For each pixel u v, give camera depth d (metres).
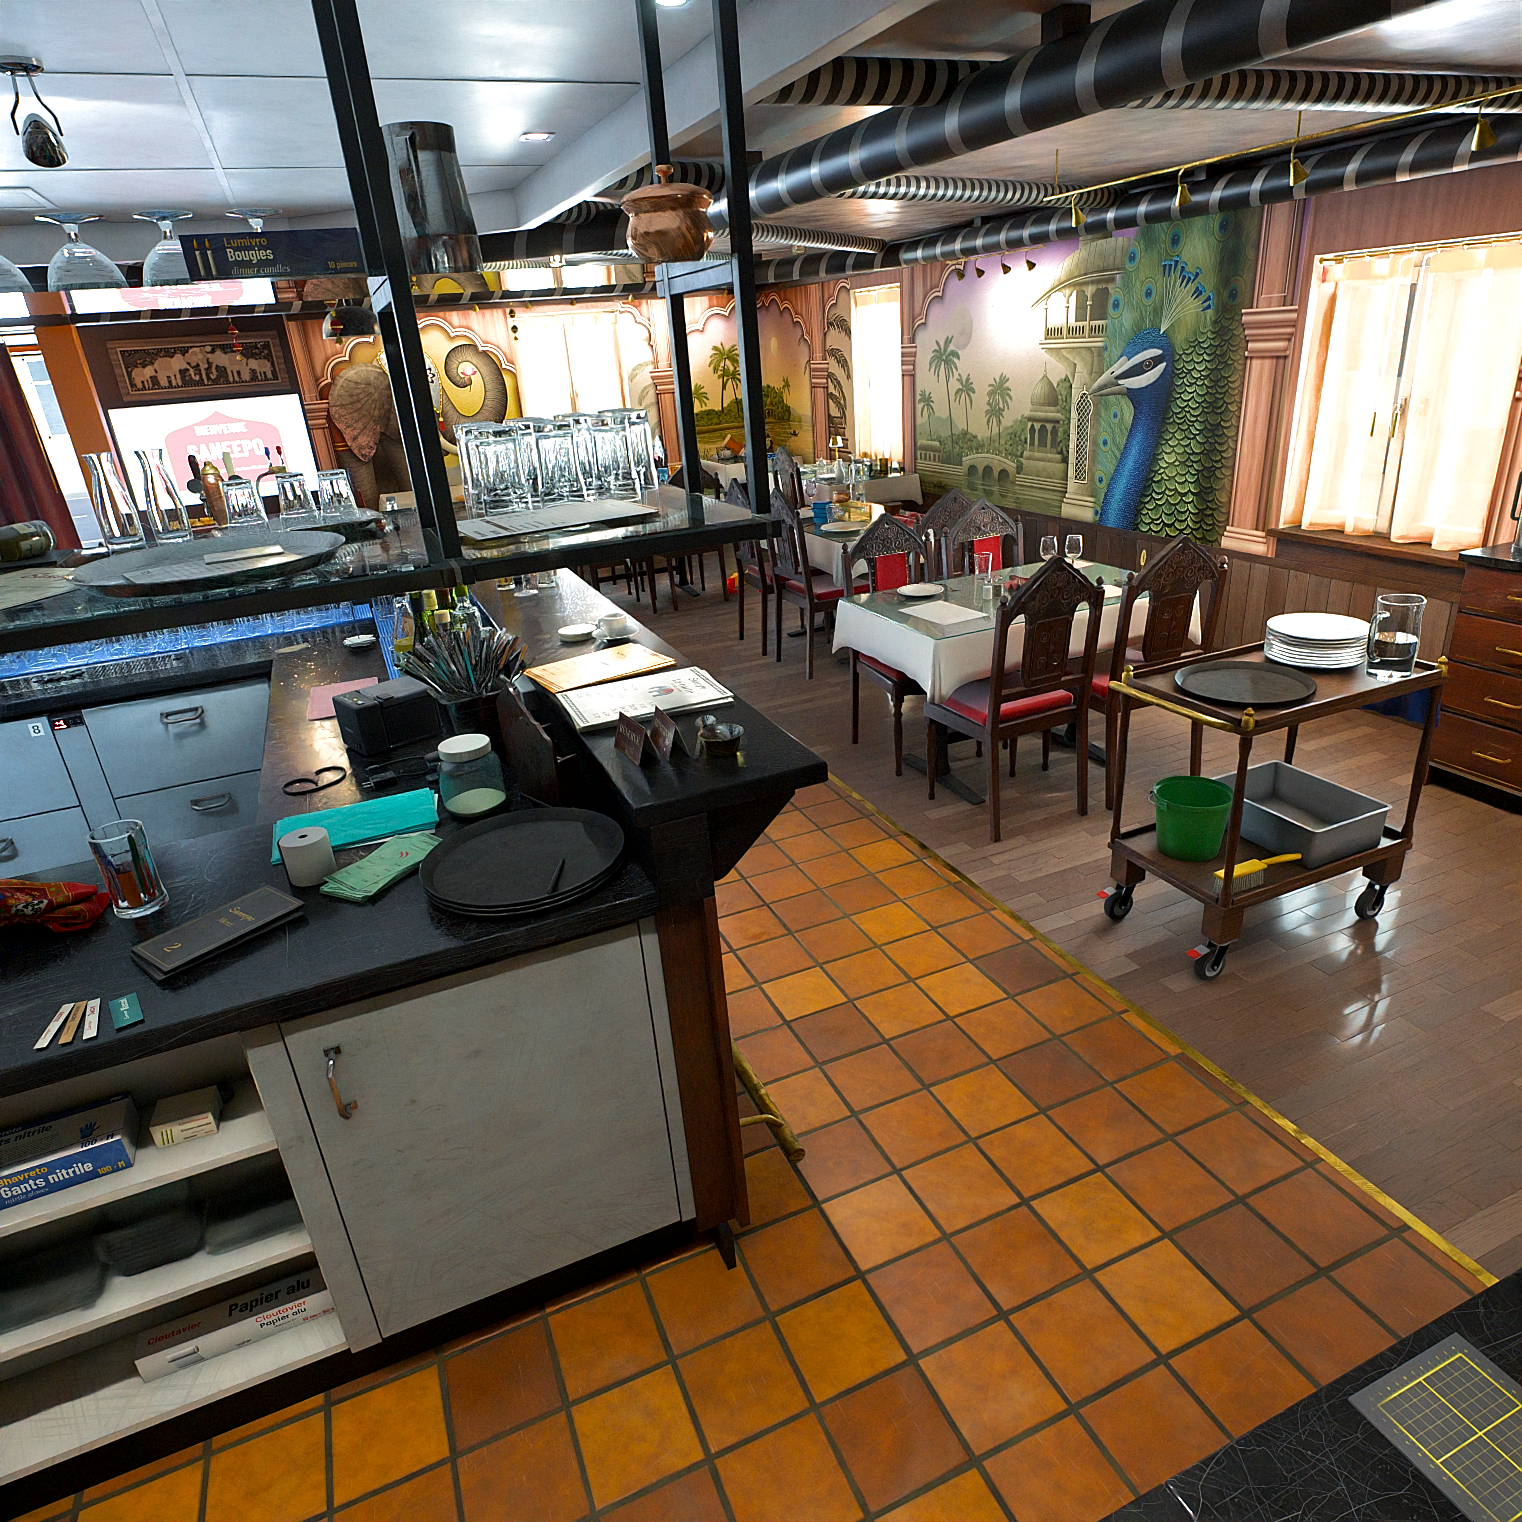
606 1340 1.926
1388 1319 1.853
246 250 1.195
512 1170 1.783
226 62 1.908
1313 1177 2.163
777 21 1.729
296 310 6.405
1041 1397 1.766
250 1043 1.512
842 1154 2.319
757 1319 1.946
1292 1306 1.890
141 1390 1.728
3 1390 1.747
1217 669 2.887
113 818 3.221
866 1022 2.755
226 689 3.222
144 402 7.732
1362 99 2.701
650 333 9.065
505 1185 1.788
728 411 9.598
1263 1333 1.847
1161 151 3.875
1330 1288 1.919
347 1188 1.660
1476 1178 2.130
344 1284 1.727
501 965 1.634
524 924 1.602
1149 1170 2.214
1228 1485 0.769
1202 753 4.247
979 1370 1.819
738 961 3.070
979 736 3.594
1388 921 3.020
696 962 1.790
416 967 1.542
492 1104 1.719
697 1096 1.898
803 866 3.589
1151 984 2.820
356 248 1.228
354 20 1.134
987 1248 2.056
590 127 2.700
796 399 9.154
